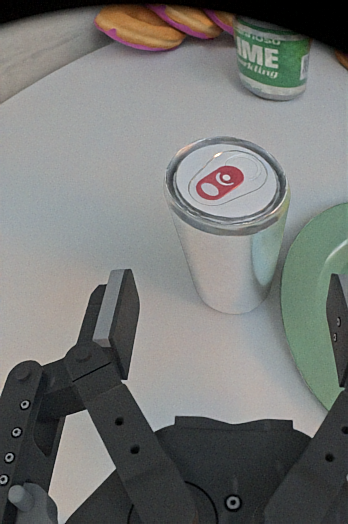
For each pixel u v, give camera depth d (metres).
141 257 0.301
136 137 0.290
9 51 0.243
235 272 0.199
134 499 0.094
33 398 0.121
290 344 0.267
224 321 0.292
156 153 0.288
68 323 0.317
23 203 0.317
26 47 0.247
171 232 0.294
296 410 0.287
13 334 0.328
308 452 0.094
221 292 0.238
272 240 0.168
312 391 0.266
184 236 0.179
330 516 0.092
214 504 0.099
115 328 0.129
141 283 0.303
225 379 0.296
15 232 0.321
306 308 0.263
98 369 0.121
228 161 0.146
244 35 0.171
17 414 0.120
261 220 0.146
